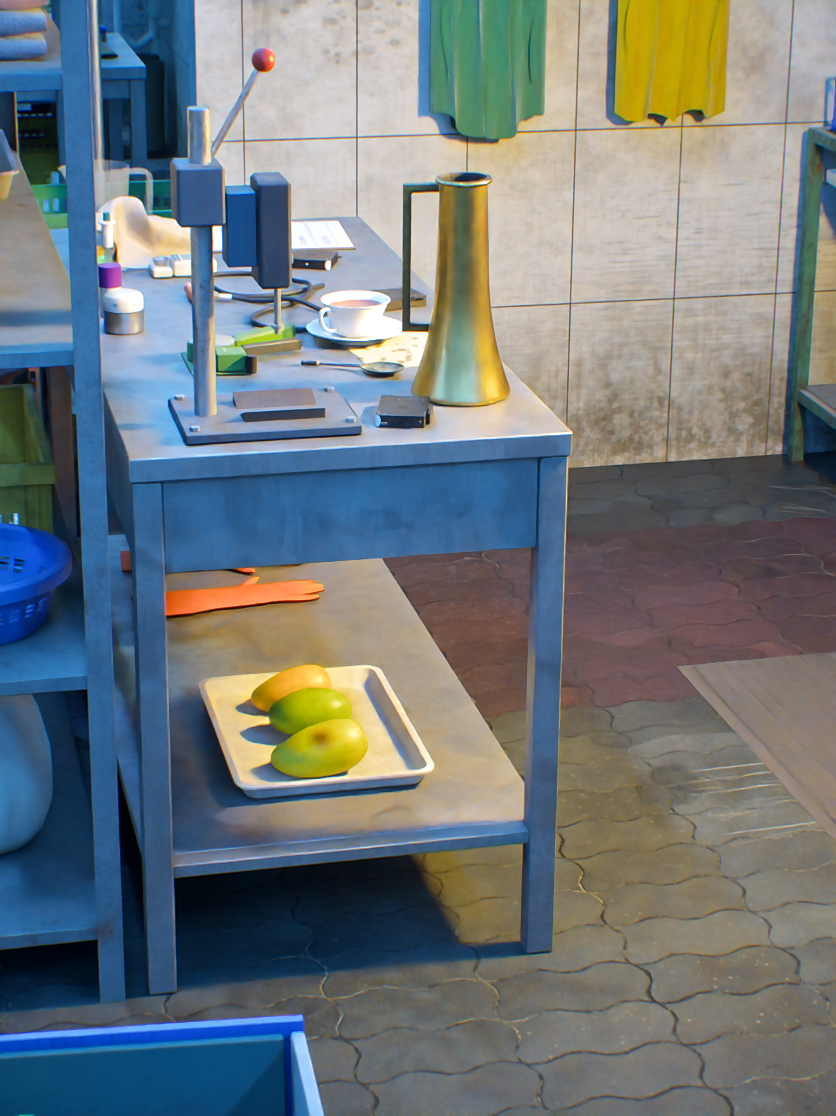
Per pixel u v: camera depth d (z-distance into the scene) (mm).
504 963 3513
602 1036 3327
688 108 5396
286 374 3522
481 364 3376
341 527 3250
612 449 5709
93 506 3149
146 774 3299
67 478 4544
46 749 3627
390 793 3583
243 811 3522
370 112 5303
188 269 4070
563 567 3340
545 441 3265
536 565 3335
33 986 3438
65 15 2931
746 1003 3414
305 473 3212
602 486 5576
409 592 4922
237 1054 2048
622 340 5621
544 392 5620
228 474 3177
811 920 3643
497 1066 3253
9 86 2948
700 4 5320
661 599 4899
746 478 5642
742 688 4461
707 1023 3362
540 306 5546
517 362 5579
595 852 3846
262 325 3756
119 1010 3379
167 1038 2049
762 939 3587
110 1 6862
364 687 3947
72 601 3483
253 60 3177
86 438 3116
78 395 3094
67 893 3449
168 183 5845
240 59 5198
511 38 5239
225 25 5167
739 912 3664
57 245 4293
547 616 3359
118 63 6325
